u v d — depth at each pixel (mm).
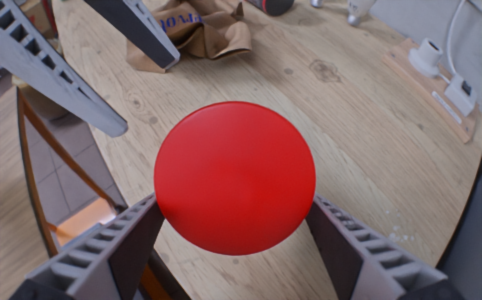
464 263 208
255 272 228
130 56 341
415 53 381
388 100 354
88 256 64
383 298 52
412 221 257
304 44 404
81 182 1184
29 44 64
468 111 319
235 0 385
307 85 353
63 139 1308
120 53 375
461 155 312
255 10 454
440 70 394
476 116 341
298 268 231
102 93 329
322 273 228
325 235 103
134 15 101
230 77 352
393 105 349
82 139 1316
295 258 236
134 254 87
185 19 342
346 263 78
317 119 323
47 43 68
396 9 449
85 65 361
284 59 379
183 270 224
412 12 419
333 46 410
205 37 303
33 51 70
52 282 52
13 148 350
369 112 337
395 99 357
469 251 216
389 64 392
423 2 379
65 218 1075
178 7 326
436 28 390
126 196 258
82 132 1340
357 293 68
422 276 55
